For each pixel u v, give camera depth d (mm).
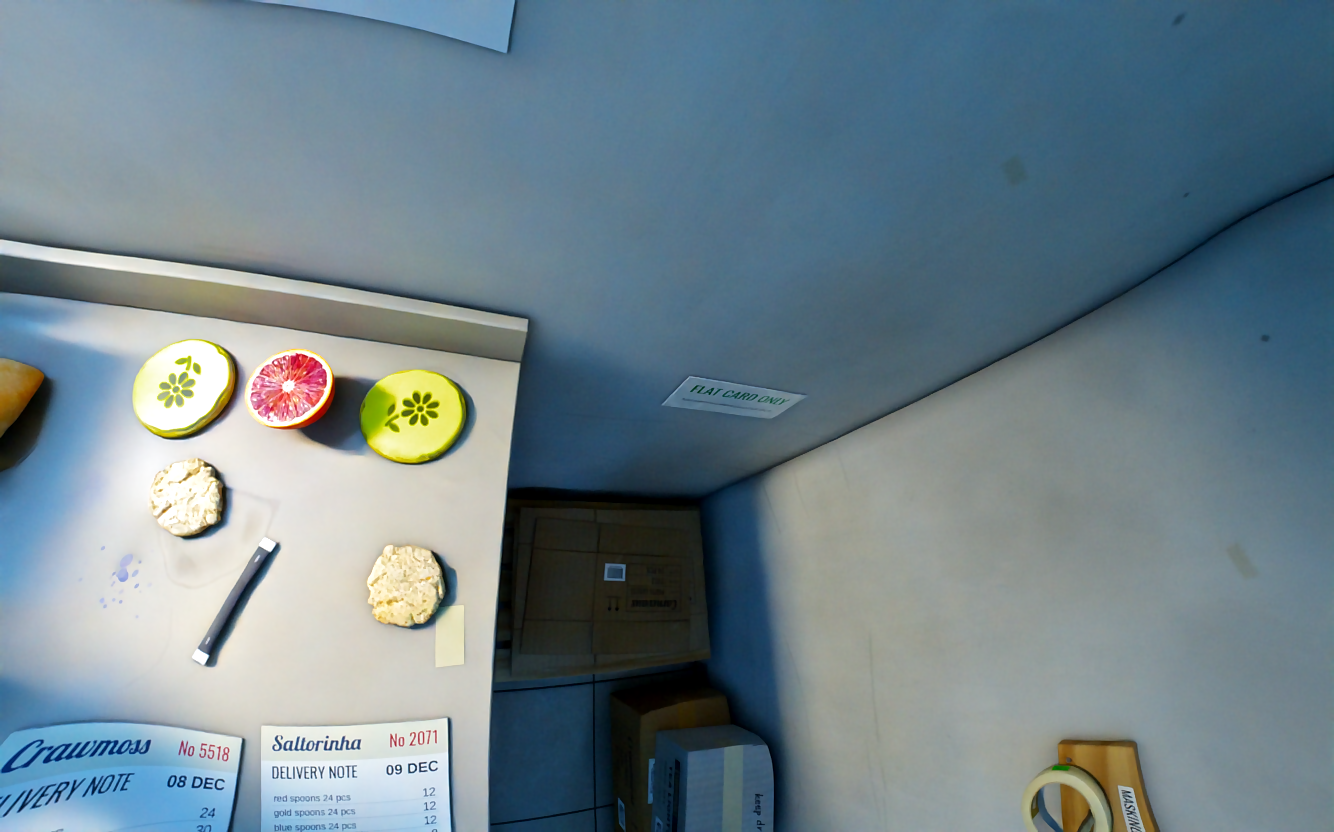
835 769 711
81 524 239
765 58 218
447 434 403
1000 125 250
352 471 360
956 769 510
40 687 197
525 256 353
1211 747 261
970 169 285
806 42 210
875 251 368
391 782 273
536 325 446
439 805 279
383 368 409
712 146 270
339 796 252
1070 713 397
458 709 319
